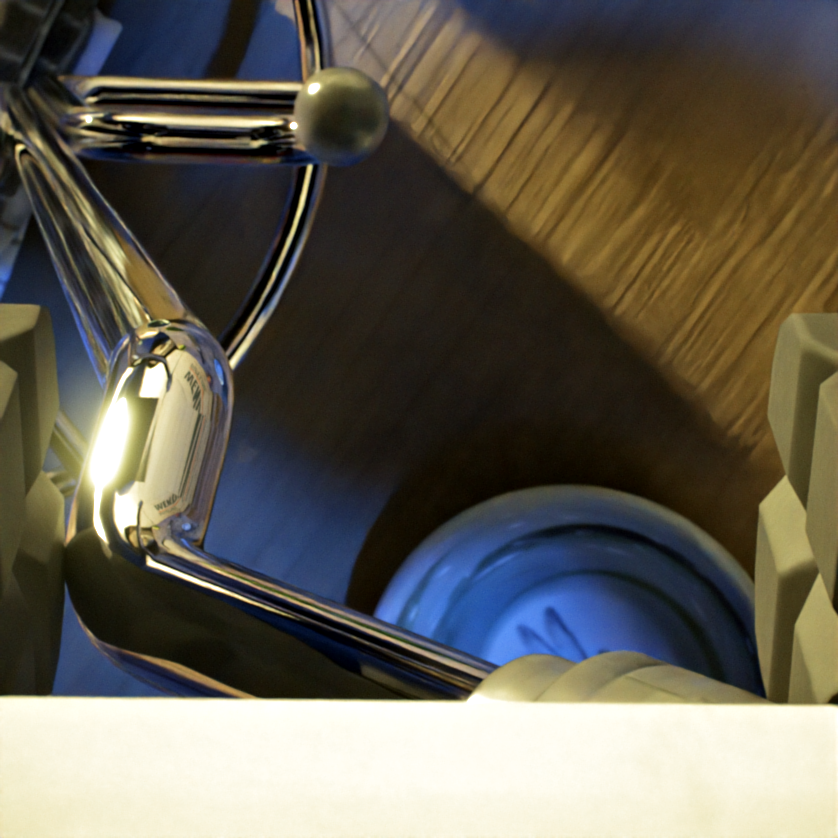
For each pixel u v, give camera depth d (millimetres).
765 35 528
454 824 51
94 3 518
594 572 540
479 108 543
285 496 563
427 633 546
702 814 52
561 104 539
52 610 106
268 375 560
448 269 548
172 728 56
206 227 559
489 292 547
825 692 95
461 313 549
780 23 527
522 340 547
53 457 574
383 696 94
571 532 536
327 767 53
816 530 96
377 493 558
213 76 555
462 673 93
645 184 537
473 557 540
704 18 530
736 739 56
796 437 102
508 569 543
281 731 56
